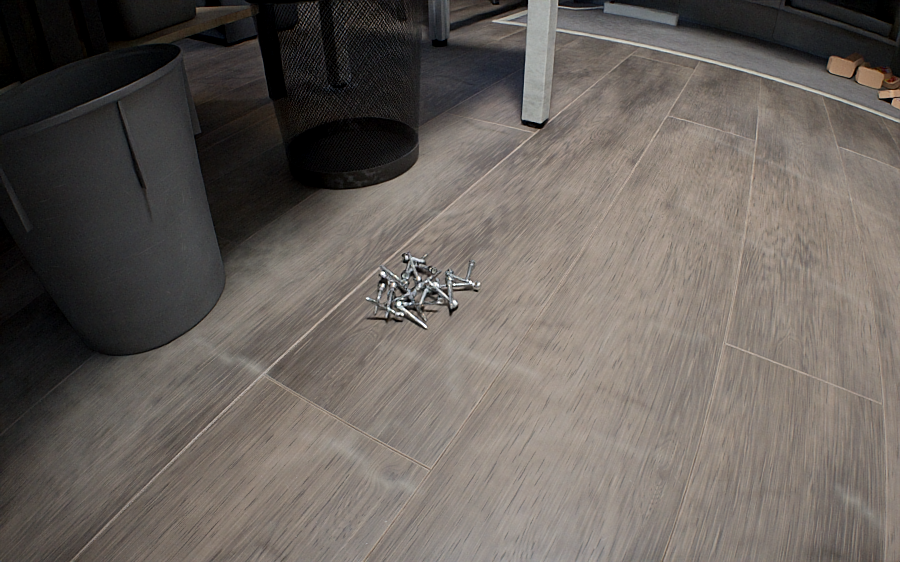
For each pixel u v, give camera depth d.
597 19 1.769
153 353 0.492
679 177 0.775
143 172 0.388
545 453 0.410
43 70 0.655
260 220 0.681
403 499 0.380
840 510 0.346
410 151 0.766
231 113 1.016
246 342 0.506
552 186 0.742
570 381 0.467
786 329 0.512
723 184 0.763
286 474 0.394
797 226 0.675
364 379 0.471
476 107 0.989
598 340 0.506
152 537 0.342
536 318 0.532
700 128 0.943
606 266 0.598
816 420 0.418
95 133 0.341
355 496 0.381
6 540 0.318
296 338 0.511
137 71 0.486
